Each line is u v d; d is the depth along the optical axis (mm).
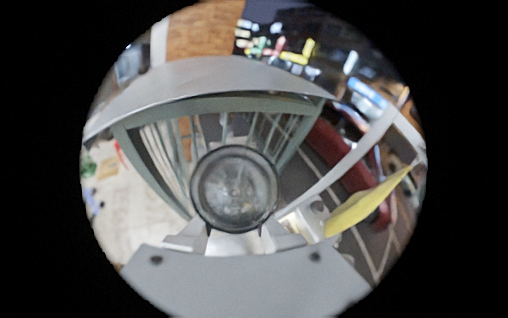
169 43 451
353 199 248
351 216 191
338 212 258
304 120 344
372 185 1523
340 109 1945
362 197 191
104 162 1025
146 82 172
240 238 388
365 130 1652
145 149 201
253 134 629
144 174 199
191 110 161
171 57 560
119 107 97
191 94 118
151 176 215
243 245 373
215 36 573
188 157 1551
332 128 2103
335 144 2106
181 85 140
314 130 2484
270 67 368
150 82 168
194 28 441
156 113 132
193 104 155
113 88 2465
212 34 548
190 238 59
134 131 147
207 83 148
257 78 196
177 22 330
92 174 777
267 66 378
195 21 389
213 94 171
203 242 75
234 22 509
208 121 616
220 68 243
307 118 332
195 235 67
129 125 115
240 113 760
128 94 129
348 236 1567
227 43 667
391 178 144
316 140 2517
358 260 1238
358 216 177
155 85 148
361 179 1715
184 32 434
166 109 137
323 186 333
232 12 417
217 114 682
